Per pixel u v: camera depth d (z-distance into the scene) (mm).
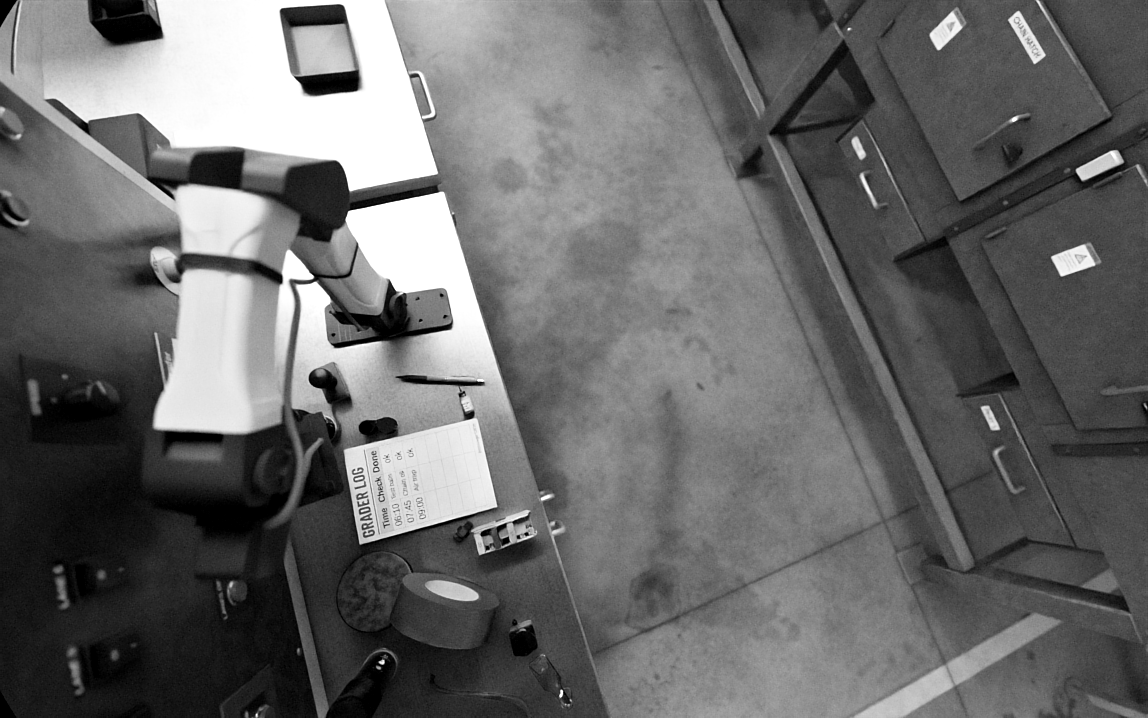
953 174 1185
